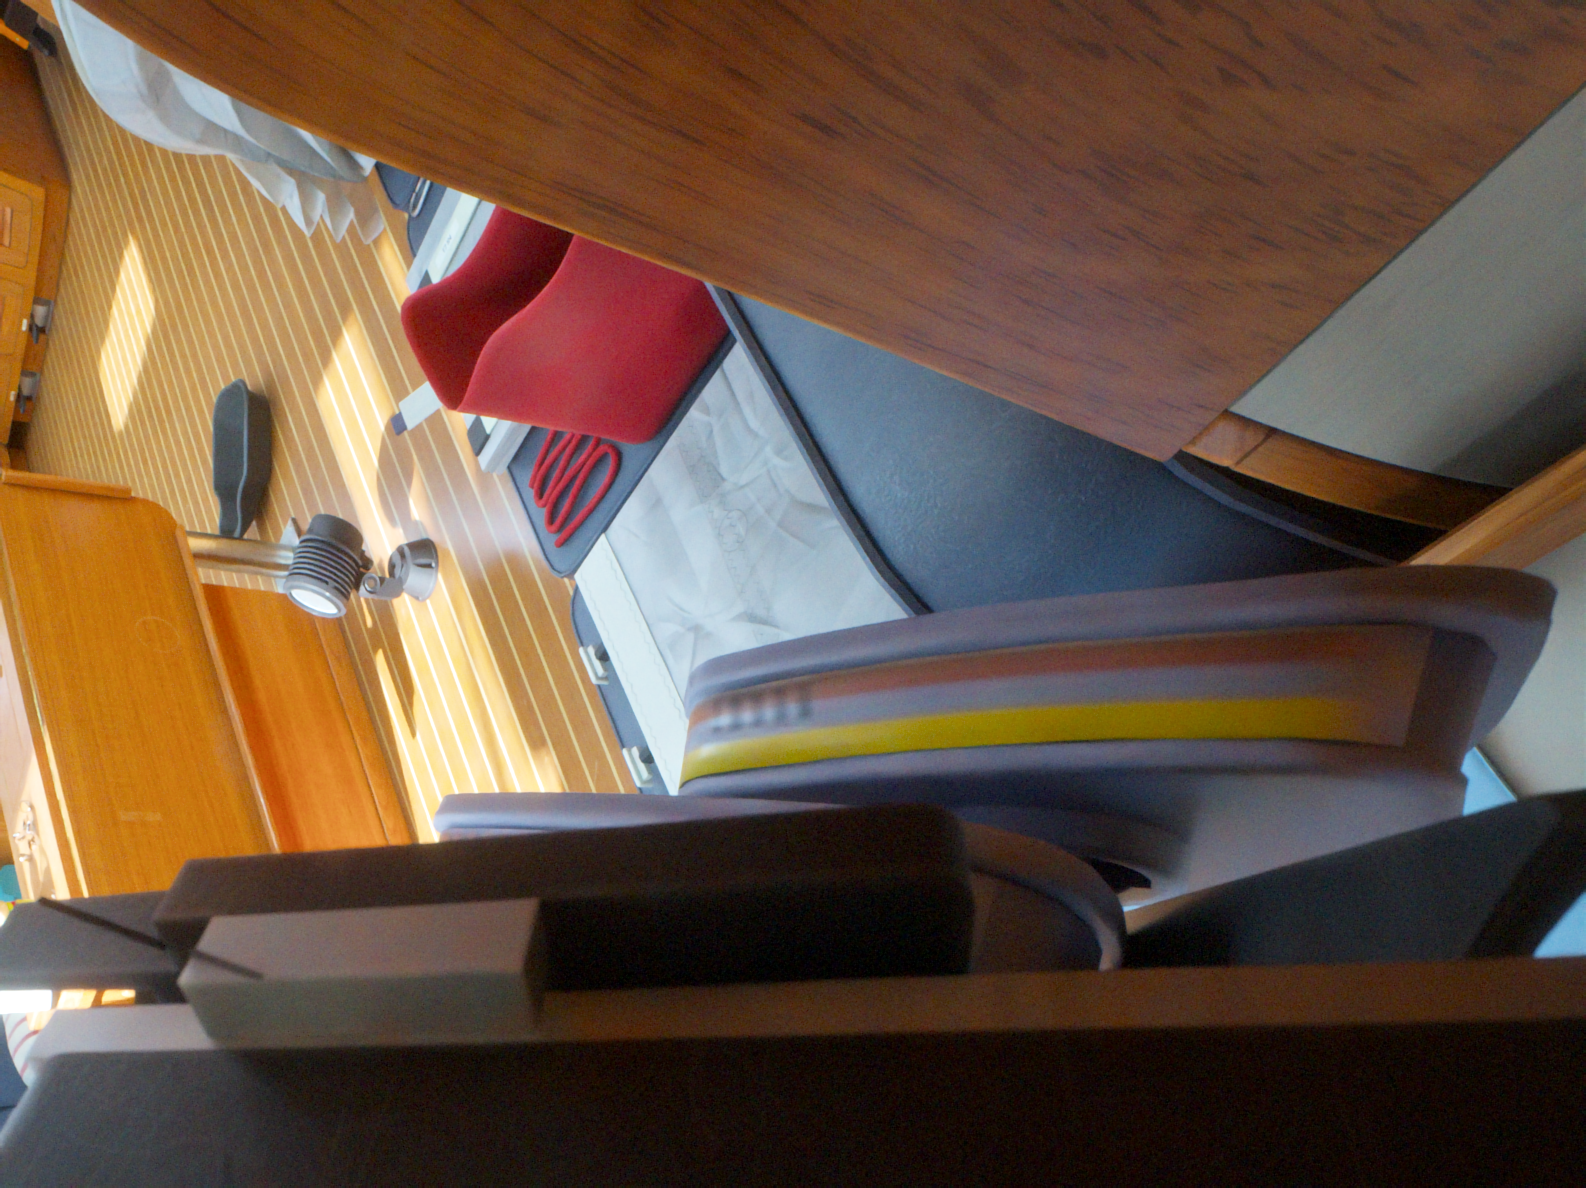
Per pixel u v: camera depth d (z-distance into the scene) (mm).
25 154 3643
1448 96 236
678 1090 62
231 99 1243
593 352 893
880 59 180
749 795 153
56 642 2043
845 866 65
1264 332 264
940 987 64
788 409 387
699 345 929
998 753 127
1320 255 252
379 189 2160
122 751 2017
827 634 143
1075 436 318
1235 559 362
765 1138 58
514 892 70
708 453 924
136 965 82
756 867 66
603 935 70
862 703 139
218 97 1247
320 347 2425
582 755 1866
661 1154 59
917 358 236
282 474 2643
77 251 3724
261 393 2687
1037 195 210
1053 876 116
